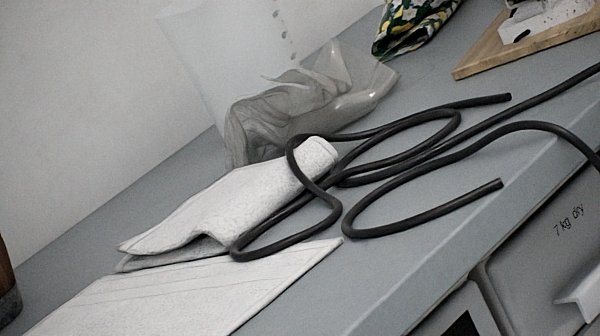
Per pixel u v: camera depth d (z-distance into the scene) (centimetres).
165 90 189.8
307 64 200.4
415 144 146.1
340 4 210.8
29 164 176.0
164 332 127.7
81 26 183.3
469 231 121.3
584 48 149.8
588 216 143.8
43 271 165.5
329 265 126.1
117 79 185.5
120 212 173.7
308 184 143.1
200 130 192.3
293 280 125.9
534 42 155.6
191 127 191.5
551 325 138.4
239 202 142.6
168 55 190.9
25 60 177.7
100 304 143.0
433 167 136.2
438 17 183.9
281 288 125.1
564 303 139.9
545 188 127.8
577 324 140.6
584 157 131.6
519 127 131.1
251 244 140.8
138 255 150.4
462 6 190.4
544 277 138.7
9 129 175.0
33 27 179.0
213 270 136.9
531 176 126.9
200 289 133.7
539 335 137.2
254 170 154.4
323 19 208.4
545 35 155.8
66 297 152.4
